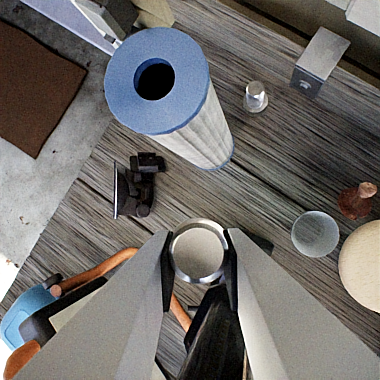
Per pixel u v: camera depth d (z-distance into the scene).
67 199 0.474
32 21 1.502
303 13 0.368
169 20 0.654
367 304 0.332
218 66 0.432
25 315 0.433
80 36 1.442
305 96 0.407
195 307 0.418
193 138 0.236
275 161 0.412
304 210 0.403
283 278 0.080
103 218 0.460
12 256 1.482
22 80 1.494
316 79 0.343
